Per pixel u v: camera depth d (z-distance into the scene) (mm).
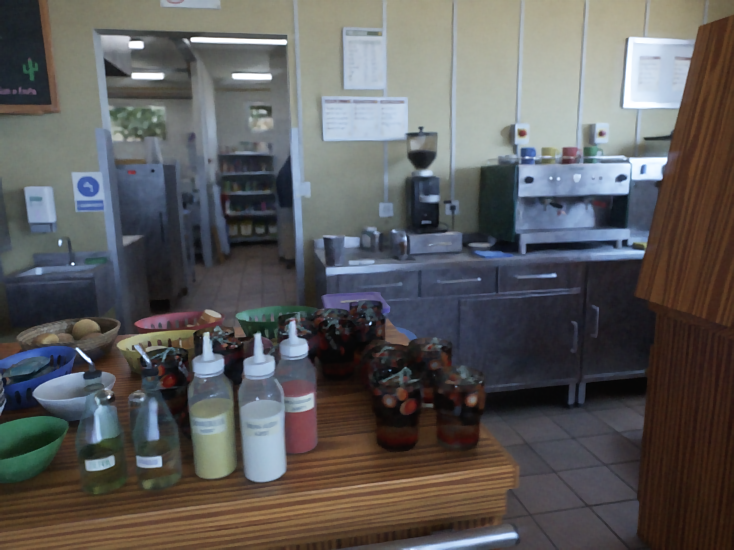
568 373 2914
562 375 2909
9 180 2760
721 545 1579
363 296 1553
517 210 2929
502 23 3103
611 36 3246
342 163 3074
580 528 1996
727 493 1548
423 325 2715
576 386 2992
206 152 7727
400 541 766
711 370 1581
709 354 1586
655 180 3003
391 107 3053
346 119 3017
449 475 796
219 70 8535
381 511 805
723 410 1546
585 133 3330
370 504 779
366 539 823
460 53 3088
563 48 3201
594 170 2811
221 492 757
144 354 748
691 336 1650
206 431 770
